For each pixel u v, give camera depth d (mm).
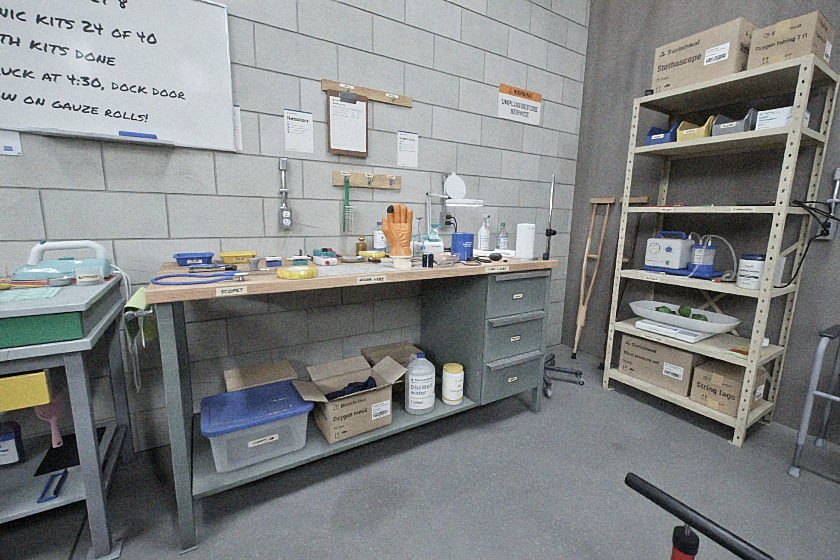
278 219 1863
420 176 2258
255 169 1773
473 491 1497
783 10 1916
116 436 1644
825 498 1496
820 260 1866
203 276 1253
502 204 2650
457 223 2463
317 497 1449
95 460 1130
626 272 2249
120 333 1594
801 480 1597
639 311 2297
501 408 2148
